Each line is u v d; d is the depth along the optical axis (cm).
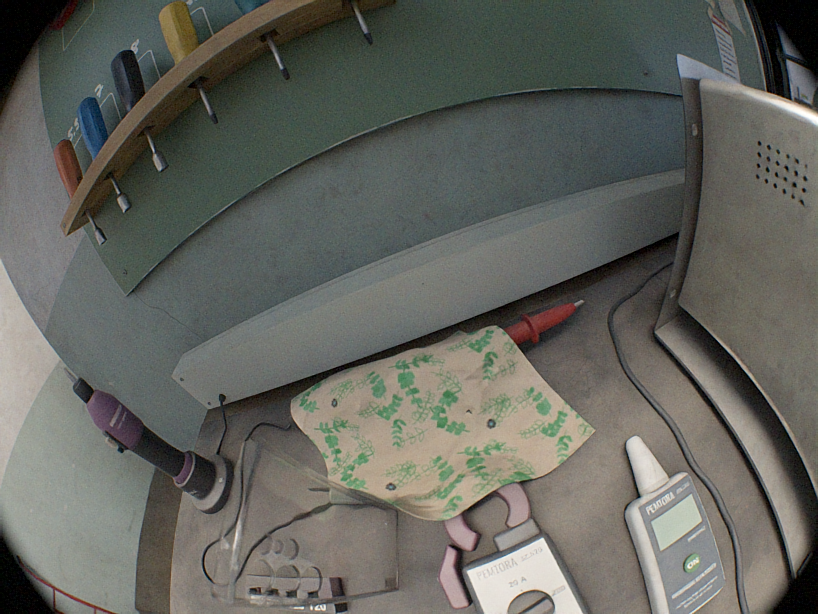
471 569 12.4
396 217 30.3
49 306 21.0
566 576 9.7
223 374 33.0
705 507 8.6
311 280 33.2
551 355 27.0
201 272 29.1
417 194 29.0
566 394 23.0
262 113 19.1
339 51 16.9
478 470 18.9
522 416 23.1
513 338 26.4
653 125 24.1
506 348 25.5
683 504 9.0
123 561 45.4
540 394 23.8
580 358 25.2
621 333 25.1
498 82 20.6
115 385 37.5
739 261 9.6
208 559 17.2
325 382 29.9
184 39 8.7
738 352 11.0
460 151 26.5
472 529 15.5
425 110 22.1
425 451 23.8
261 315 33.7
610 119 24.2
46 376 52.6
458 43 17.6
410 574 15.1
